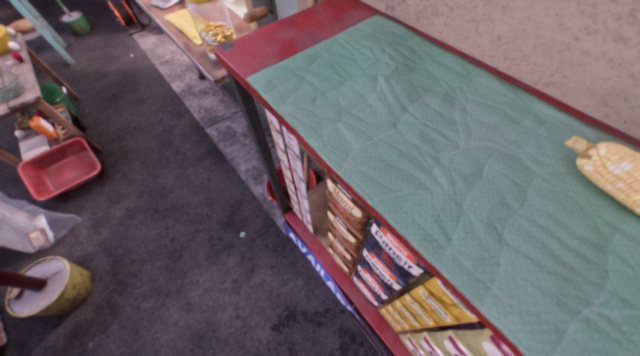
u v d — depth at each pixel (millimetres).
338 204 526
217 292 1394
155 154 1924
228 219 1623
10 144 2018
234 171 1821
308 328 1291
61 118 1649
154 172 1835
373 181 326
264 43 506
